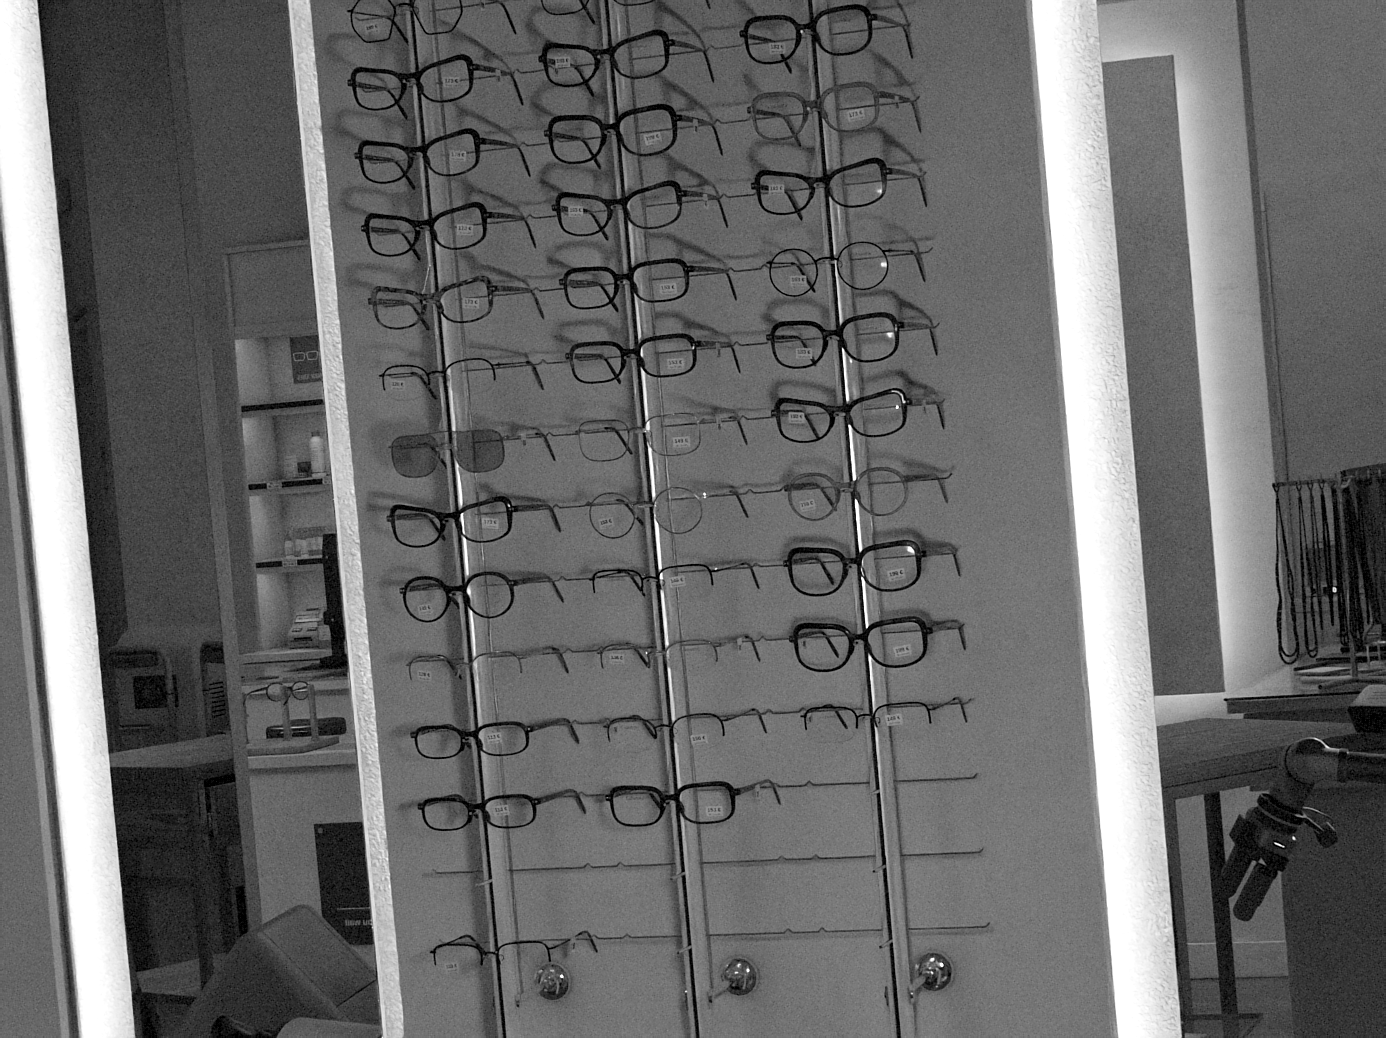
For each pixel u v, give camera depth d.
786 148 3.694
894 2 3.643
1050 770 3.642
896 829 3.571
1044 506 3.625
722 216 3.681
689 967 3.641
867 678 3.554
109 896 4.138
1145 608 3.688
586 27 3.762
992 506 3.644
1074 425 3.700
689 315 3.744
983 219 3.627
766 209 3.537
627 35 3.653
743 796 3.761
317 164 3.981
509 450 3.826
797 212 3.523
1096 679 3.711
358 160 3.864
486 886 3.715
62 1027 4.074
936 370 3.655
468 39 3.810
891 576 3.515
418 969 3.907
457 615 3.861
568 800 3.831
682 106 3.731
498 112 3.804
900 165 3.653
